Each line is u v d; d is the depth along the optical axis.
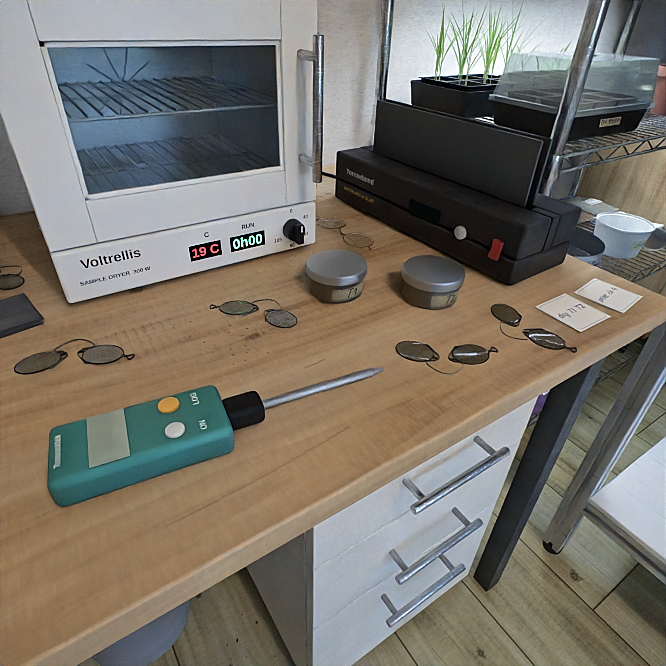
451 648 0.912
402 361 0.455
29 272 0.577
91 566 0.283
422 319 0.518
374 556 0.647
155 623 0.804
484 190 0.616
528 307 0.545
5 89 0.386
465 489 0.717
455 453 0.623
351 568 0.623
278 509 0.319
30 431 0.369
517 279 0.575
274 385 0.421
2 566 0.281
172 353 0.455
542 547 1.090
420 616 0.958
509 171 0.576
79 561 0.285
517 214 0.558
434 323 0.512
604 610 0.979
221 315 0.512
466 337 0.492
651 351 0.744
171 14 0.423
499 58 1.150
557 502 1.191
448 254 0.641
